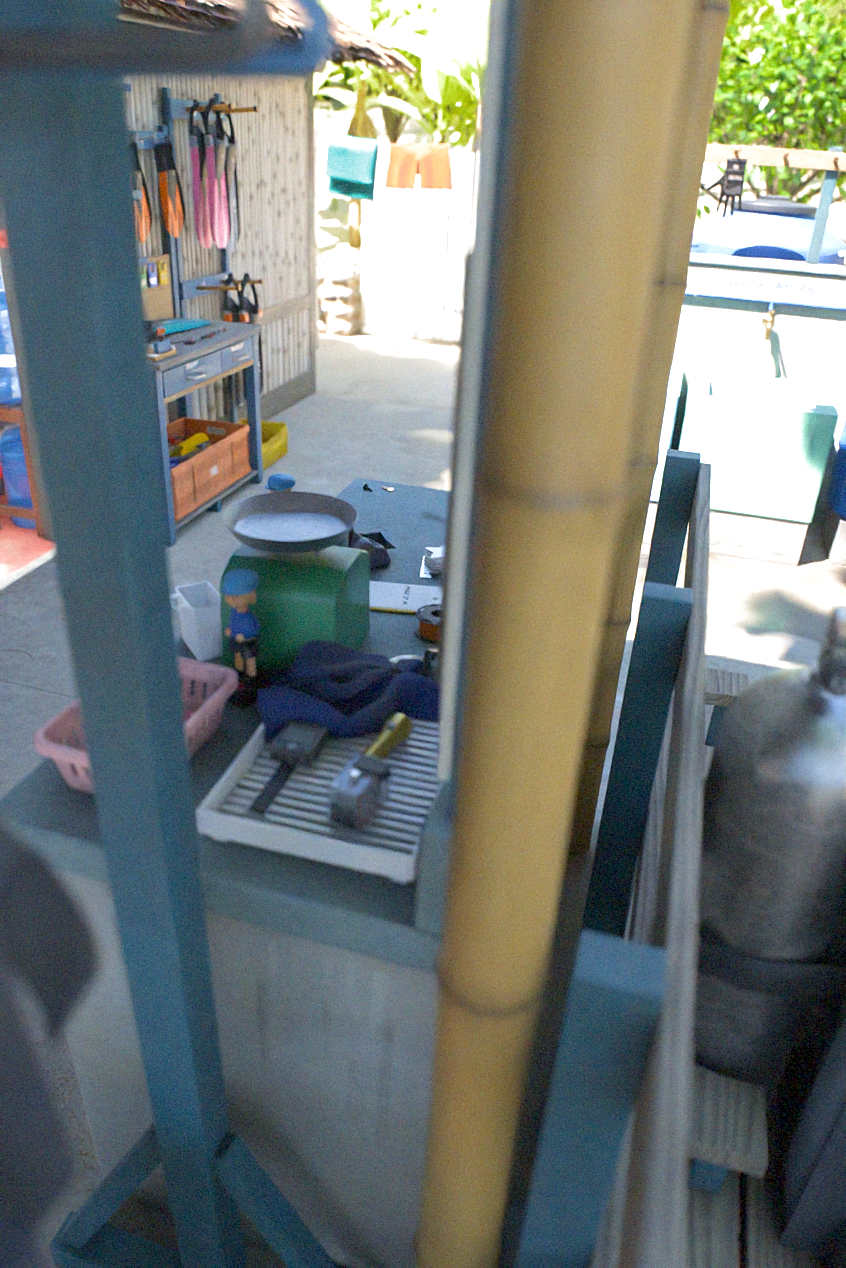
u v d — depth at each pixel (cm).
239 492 447.3
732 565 391.8
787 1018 103.1
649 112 40.9
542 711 56.2
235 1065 119.7
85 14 53.6
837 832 88.7
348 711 126.6
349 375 676.2
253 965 108.6
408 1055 107.9
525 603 52.7
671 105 41.7
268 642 134.5
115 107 58.1
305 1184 128.8
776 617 349.3
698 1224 105.8
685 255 159.9
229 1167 109.8
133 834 84.1
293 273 560.1
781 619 348.0
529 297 45.3
